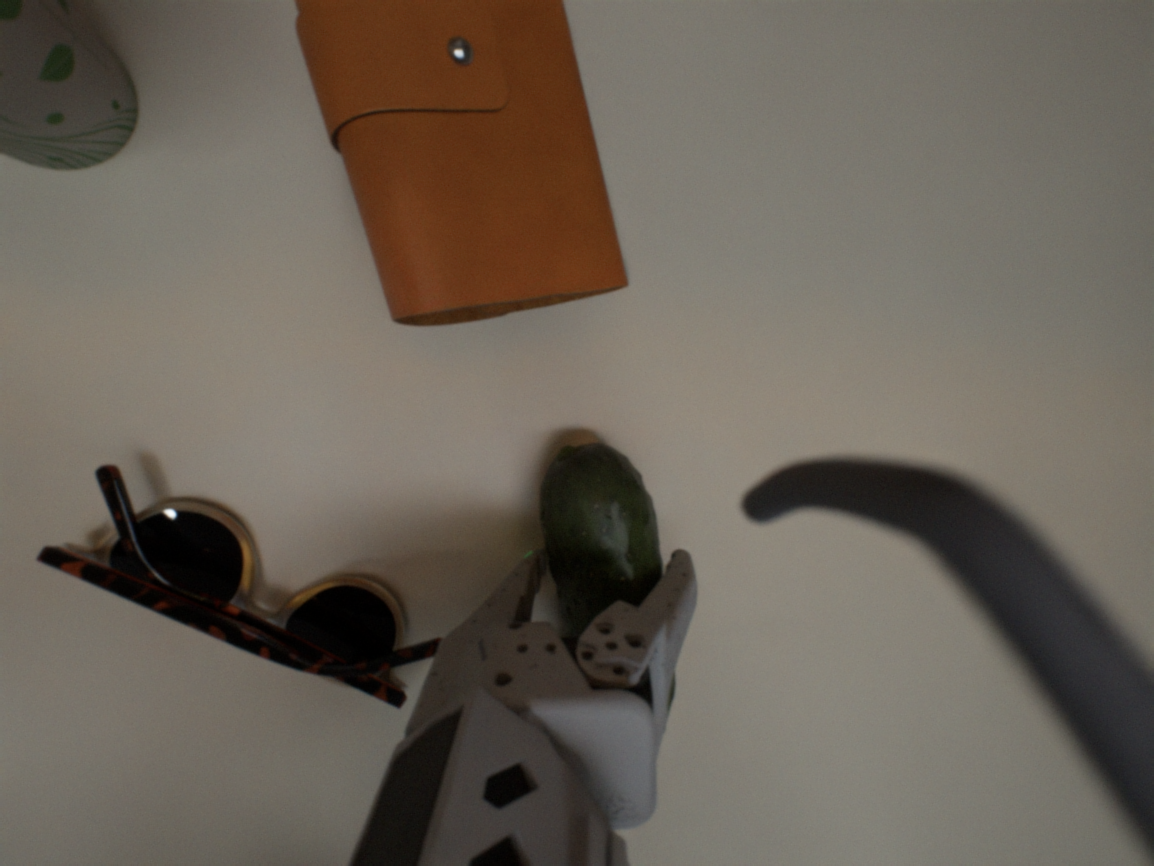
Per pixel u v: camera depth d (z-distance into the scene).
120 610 0.183
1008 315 0.276
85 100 0.149
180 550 0.183
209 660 0.192
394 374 0.200
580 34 0.207
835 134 0.240
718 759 0.252
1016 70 0.264
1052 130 0.273
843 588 0.263
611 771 0.119
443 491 0.208
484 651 0.134
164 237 0.177
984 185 0.265
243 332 0.186
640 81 0.215
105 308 0.175
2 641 0.175
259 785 0.199
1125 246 0.294
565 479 0.181
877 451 0.261
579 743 0.117
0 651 0.175
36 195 0.168
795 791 0.265
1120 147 0.287
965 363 0.271
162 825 0.192
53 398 0.173
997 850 0.307
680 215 0.224
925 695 0.282
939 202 0.259
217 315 0.183
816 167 0.239
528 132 0.170
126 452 0.180
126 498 0.168
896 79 0.246
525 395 0.213
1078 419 0.295
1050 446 0.291
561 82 0.176
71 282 0.172
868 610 0.268
